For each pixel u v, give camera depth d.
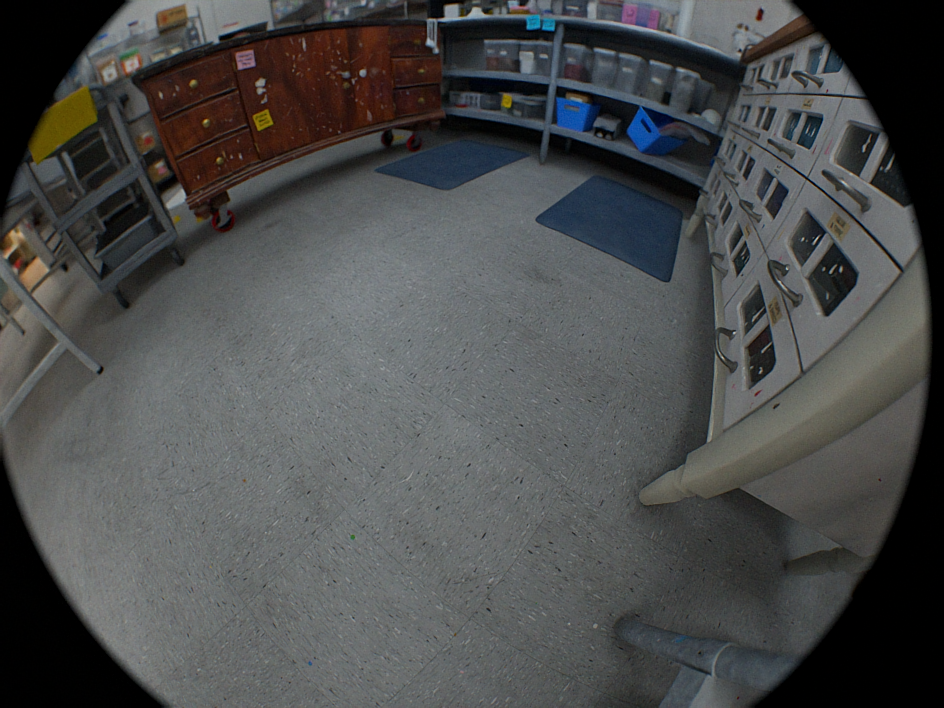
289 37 0.751
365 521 0.470
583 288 0.874
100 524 0.333
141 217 0.989
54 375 0.590
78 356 0.528
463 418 0.609
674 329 0.770
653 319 0.795
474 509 0.491
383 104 1.303
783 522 0.375
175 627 0.254
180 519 0.411
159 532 0.378
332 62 0.964
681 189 1.538
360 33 0.937
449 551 0.441
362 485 0.514
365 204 1.245
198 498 0.451
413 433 0.587
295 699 0.228
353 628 0.340
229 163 0.945
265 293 0.866
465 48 1.733
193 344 0.726
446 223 1.111
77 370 0.624
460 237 1.044
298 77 0.912
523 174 1.494
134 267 0.811
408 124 1.498
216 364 0.682
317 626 0.334
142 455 0.484
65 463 0.392
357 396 0.639
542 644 0.326
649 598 0.353
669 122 1.125
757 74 0.437
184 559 0.358
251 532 0.428
